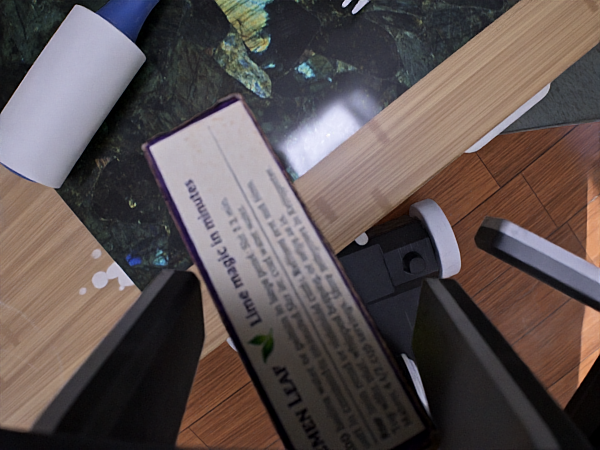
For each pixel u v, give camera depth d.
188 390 0.086
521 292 1.150
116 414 0.052
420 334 0.096
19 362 0.312
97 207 0.292
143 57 0.250
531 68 0.277
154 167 0.092
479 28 0.272
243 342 0.081
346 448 0.076
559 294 1.151
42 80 0.220
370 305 0.979
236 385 1.195
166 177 0.091
